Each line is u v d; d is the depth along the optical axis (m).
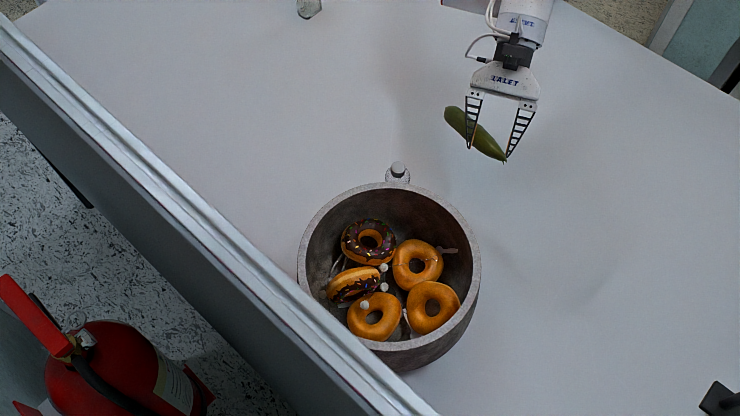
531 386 1.076
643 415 1.050
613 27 2.507
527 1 0.920
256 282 0.485
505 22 0.936
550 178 1.291
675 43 2.058
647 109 1.382
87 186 0.971
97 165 0.620
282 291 0.489
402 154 1.322
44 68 0.605
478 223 1.238
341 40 1.490
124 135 0.557
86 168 0.745
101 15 1.536
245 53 1.470
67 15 1.536
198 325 1.881
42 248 2.013
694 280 1.174
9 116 1.266
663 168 1.302
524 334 1.123
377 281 1.084
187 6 1.550
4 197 2.111
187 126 1.361
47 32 1.507
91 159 0.623
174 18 1.529
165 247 0.698
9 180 2.145
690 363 1.095
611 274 1.181
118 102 1.396
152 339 1.859
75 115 0.569
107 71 1.443
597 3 2.577
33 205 2.095
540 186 1.281
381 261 1.110
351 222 1.161
